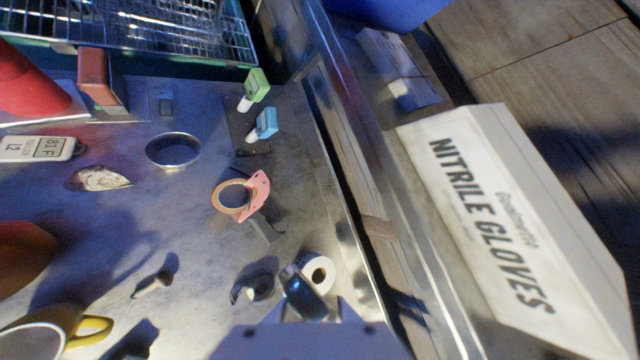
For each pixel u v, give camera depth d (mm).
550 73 290
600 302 122
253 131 511
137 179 431
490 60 342
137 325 350
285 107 714
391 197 162
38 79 324
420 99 219
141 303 362
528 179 150
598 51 255
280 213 552
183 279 402
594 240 169
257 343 100
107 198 396
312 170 661
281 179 594
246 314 428
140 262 383
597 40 255
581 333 122
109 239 375
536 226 129
